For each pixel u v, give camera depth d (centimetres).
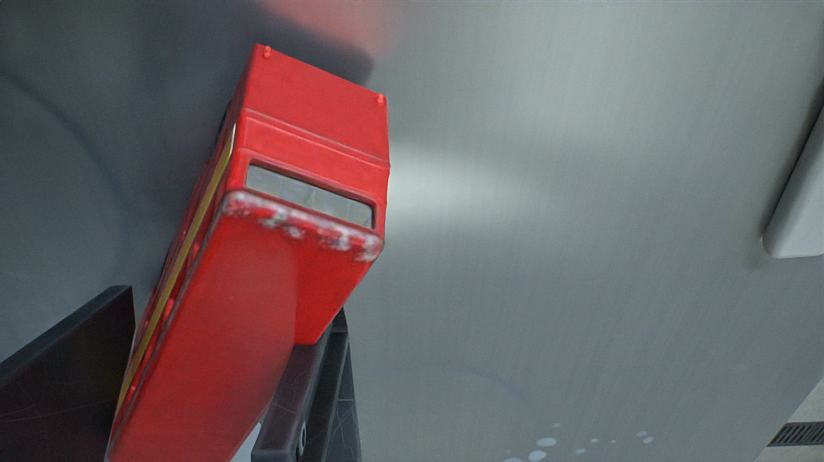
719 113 14.2
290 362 11.1
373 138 11.6
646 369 21.2
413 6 12.1
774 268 18.0
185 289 10.8
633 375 21.4
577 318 19.1
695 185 15.7
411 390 21.3
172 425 13.6
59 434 12.1
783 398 22.9
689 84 13.6
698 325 19.6
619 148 14.7
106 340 14.0
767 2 12.5
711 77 13.6
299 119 11.0
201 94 13.2
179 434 13.9
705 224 16.6
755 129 14.6
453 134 14.2
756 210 16.3
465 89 13.5
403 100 13.6
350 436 14.1
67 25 12.1
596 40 12.8
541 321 19.1
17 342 18.5
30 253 16.1
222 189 10.2
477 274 17.5
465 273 17.4
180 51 12.5
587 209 16.0
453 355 20.1
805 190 15.0
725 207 16.2
